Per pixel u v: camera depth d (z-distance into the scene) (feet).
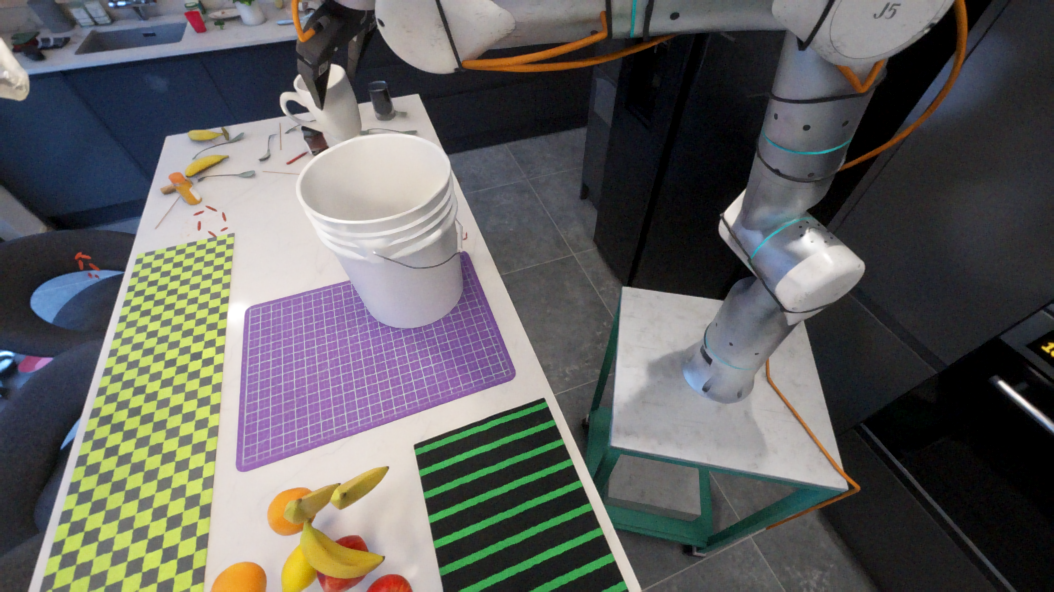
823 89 1.476
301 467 2.753
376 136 3.051
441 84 8.948
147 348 3.310
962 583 3.724
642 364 3.152
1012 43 2.519
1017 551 3.310
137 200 8.593
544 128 10.768
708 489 4.832
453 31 1.258
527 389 3.109
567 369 6.614
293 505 1.953
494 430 2.891
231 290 3.700
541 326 7.131
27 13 7.346
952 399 3.379
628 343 3.269
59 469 3.640
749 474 2.717
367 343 3.347
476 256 3.972
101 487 2.662
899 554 4.242
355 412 2.983
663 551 5.060
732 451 2.746
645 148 5.614
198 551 2.444
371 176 3.251
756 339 2.433
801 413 2.912
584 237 8.518
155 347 3.316
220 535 2.505
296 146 5.146
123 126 7.483
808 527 5.227
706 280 5.187
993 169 2.758
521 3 1.201
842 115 1.540
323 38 1.743
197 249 4.005
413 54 1.351
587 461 5.076
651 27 1.238
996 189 2.772
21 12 7.313
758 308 2.269
